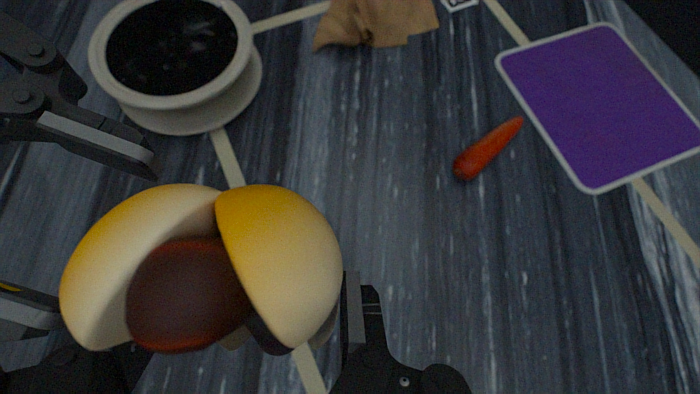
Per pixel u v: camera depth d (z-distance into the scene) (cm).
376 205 51.4
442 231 50.4
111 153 12.3
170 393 41.4
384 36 61.1
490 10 67.0
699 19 60.0
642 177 55.3
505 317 46.5
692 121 59.4
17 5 61.8
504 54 62.8
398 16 60.1
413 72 60.6
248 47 50.8
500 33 64.9
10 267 45.7
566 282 48.6
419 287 47.3
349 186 52.2
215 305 6.3
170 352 6.2
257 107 56.5
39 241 47.1
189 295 6.1
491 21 65.9
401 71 60.6
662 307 48.0
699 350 46.1
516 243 50.3
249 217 7.4
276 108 56.6
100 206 49.3
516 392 43.3
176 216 7.4
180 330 6.0
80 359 9.0
